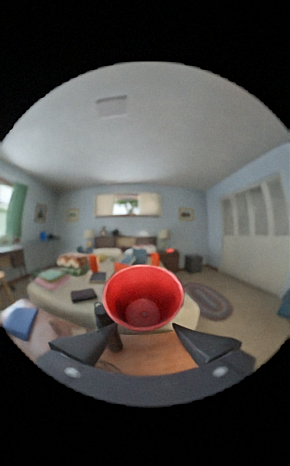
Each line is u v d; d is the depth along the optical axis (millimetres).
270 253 806
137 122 715
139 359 166
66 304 376
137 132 897
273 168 453
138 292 178
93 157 1286
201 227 2742
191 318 419
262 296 657
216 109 291
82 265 875
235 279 1545
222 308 862
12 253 533
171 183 2509
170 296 139
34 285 377
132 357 174
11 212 561
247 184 1190
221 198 2119
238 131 449
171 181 2396
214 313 825
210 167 1546
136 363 144
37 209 1441
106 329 68
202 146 1040
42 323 152
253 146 524
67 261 773
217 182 2077
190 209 2672
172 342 255
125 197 2590
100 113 428
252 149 595
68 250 2330
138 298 182
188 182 2361
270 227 825
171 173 2014
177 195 2673
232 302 905
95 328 357
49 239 1748
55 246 2268
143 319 141
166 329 403
